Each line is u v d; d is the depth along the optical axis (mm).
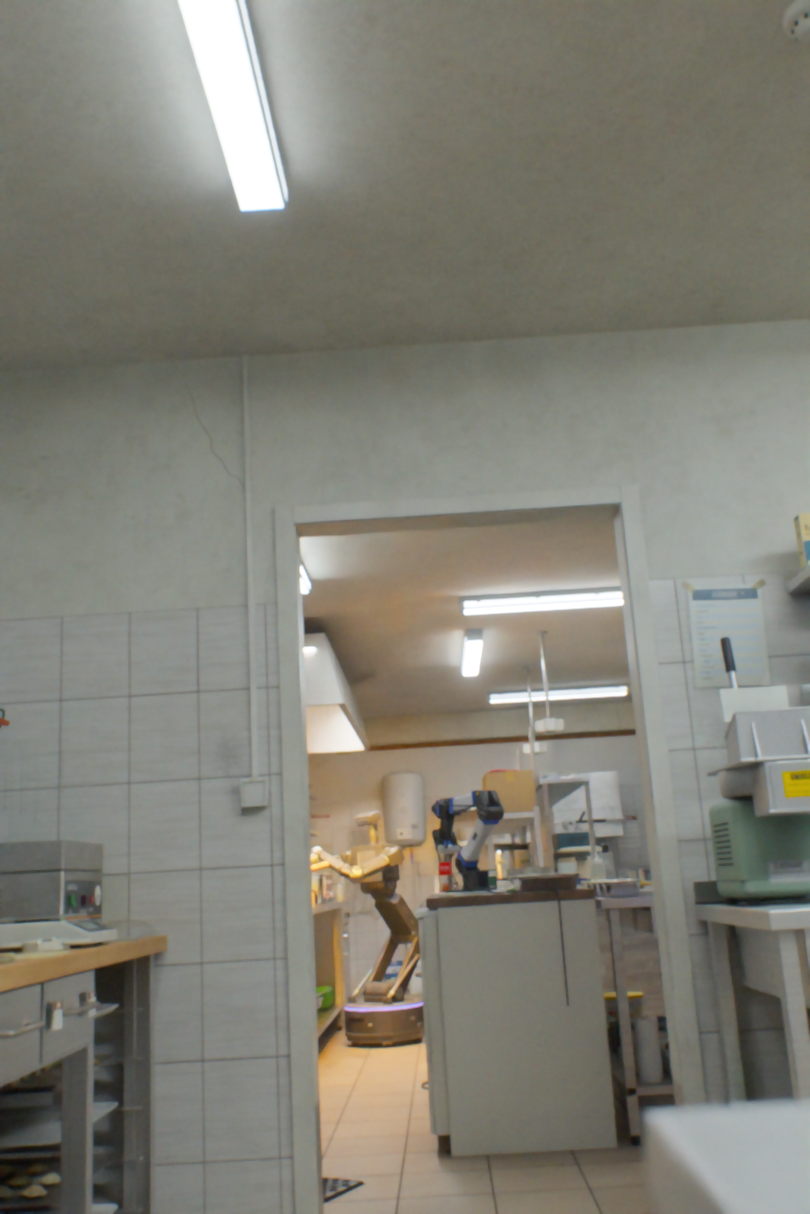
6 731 3201
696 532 3288
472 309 3263
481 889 4454
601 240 2945
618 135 2529
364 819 7336
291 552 3293
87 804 3146
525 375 3422
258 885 3081
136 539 3331
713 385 3397
